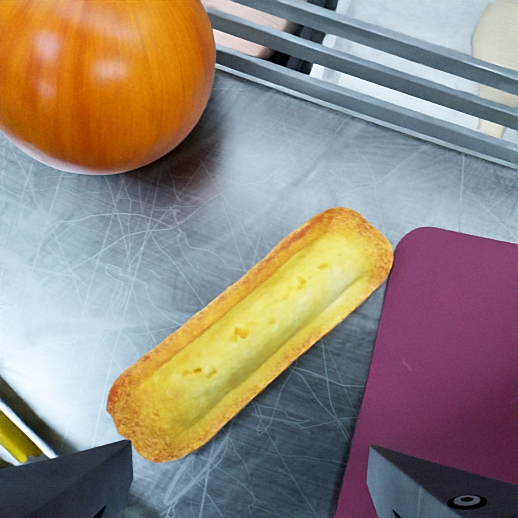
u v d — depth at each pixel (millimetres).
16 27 166
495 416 179
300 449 175
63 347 186
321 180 225
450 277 204
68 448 168
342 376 188
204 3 444
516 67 415
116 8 172
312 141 233
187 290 201
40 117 166
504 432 176
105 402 178
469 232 217
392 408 180
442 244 211
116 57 168
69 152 172
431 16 477
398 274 204
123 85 169
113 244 207
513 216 220
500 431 176
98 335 190
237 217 216
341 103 238
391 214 219
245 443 175
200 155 227
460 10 482
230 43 423
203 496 164
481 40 430
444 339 193
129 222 212
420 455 172
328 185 224
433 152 233
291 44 243
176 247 208
